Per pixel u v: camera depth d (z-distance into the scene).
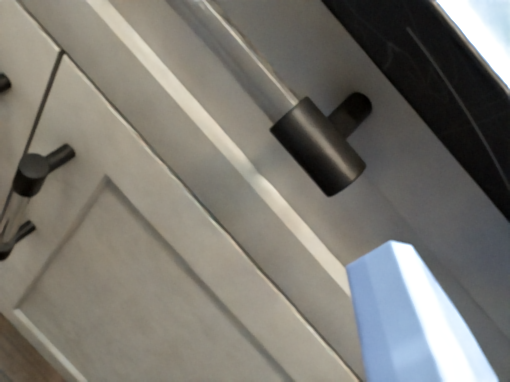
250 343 0.410
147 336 0.528
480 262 0.230
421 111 0.177
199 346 0.469
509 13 0.175
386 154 0.225
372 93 0.212
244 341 0.414
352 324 0.309
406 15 0.161
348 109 0.207
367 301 0.064
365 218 0.264
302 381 0.382
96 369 0.706
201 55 0.265
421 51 0.165
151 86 0.290
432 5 0.155
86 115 0.343
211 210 0.325
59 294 0.613
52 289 0.617
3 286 0.708
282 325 0.353
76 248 0.502
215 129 0.287
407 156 0.220
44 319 0.712
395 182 0.231
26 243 0.554
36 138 0.402
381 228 0.262
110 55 0.295
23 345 0.899
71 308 0.617
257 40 0.230
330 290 0.303
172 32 0.267
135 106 0.308
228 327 0.416
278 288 0.336
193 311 0.435
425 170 0.219
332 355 0.339
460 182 0.212
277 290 0.335
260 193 0.290
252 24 0.227
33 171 0.347
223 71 0.262
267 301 0.346
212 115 0.285
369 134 0.225
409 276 0.063
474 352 0.063
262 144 0.276
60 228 0.478
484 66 0.157
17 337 0.899
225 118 0.281
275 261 0.317
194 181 0.318
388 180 0.233
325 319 0.322
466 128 0.171
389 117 0.214
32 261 0.577
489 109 0.163
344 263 0.293
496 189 0.177
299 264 0.305
